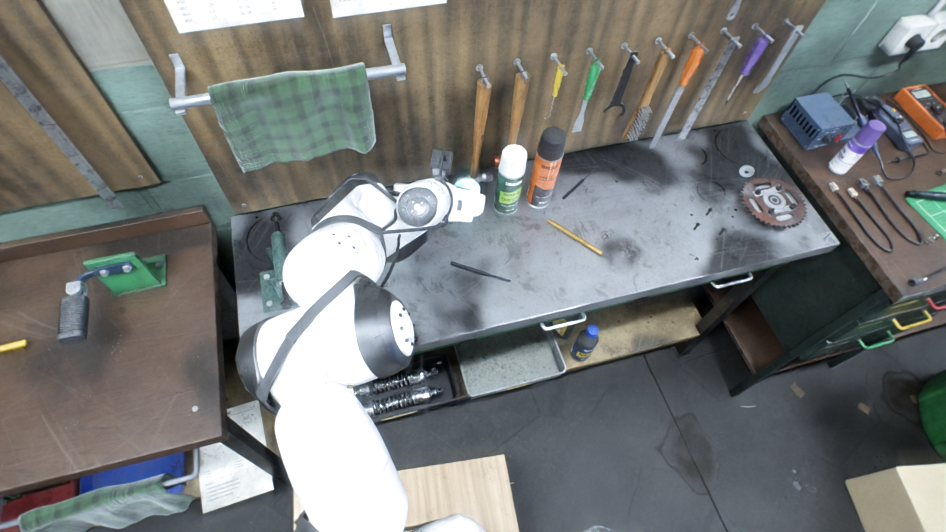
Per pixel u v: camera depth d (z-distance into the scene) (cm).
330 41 98.2
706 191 142.5
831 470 189.5
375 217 95.2
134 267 112.9
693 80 134.1
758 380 185.9
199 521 173.9
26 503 156.3
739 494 184.3
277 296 121.0
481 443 190.0
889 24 138.7
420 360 179.8
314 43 97.7
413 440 189.7
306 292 64.8
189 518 174.2
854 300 142.4
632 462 188.5
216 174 118.0
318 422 54.4
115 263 109.9
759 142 152.6
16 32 82.2
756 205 136.8
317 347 59.3
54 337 113.8
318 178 127.8
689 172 145.8
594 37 114.0
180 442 103.8
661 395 201.5
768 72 132.2
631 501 181.9
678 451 191.0
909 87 159.7
